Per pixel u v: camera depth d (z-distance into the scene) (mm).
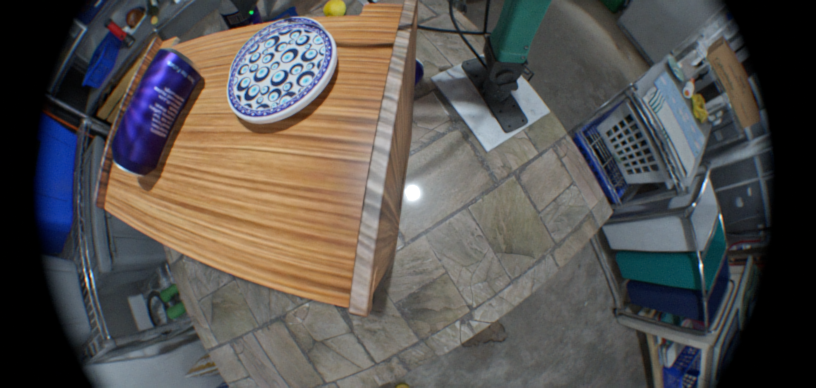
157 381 460
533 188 474
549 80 1478
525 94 508
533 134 498
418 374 1122
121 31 418
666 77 560
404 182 435
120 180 162
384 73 175
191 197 157
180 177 161
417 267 447
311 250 150
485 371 1115
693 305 496
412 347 414
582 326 1142
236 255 149
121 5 434
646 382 958
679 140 477
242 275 146
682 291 580
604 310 1154
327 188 158
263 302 431
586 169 481
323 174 160
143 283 710
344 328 423
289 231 152
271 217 154
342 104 170
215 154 164
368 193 140
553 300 1190
